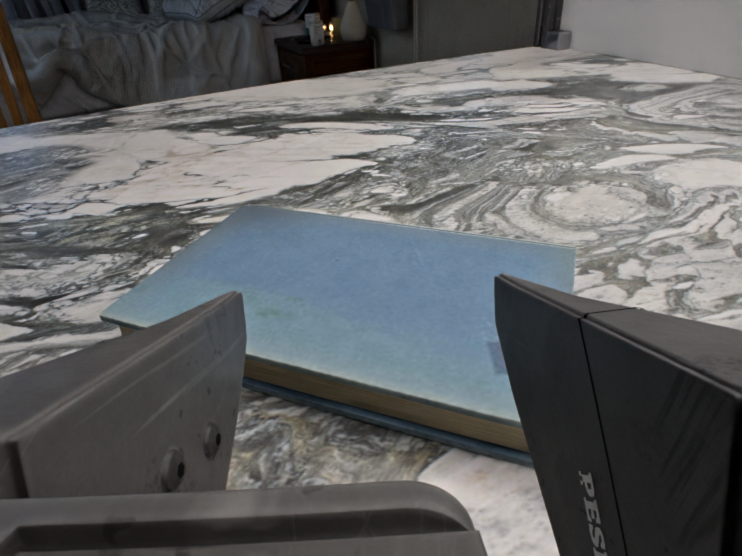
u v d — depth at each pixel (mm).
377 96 591
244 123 525
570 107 507
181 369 76
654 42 663
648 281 241
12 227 339
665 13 637
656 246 268
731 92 529
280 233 261
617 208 309
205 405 85
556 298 82
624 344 59
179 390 75
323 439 173
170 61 2530
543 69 673
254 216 281
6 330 238
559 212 309
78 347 224
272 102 598
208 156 440
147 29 2594
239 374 104
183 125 535
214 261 241
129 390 61
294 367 176
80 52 2329
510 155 398
